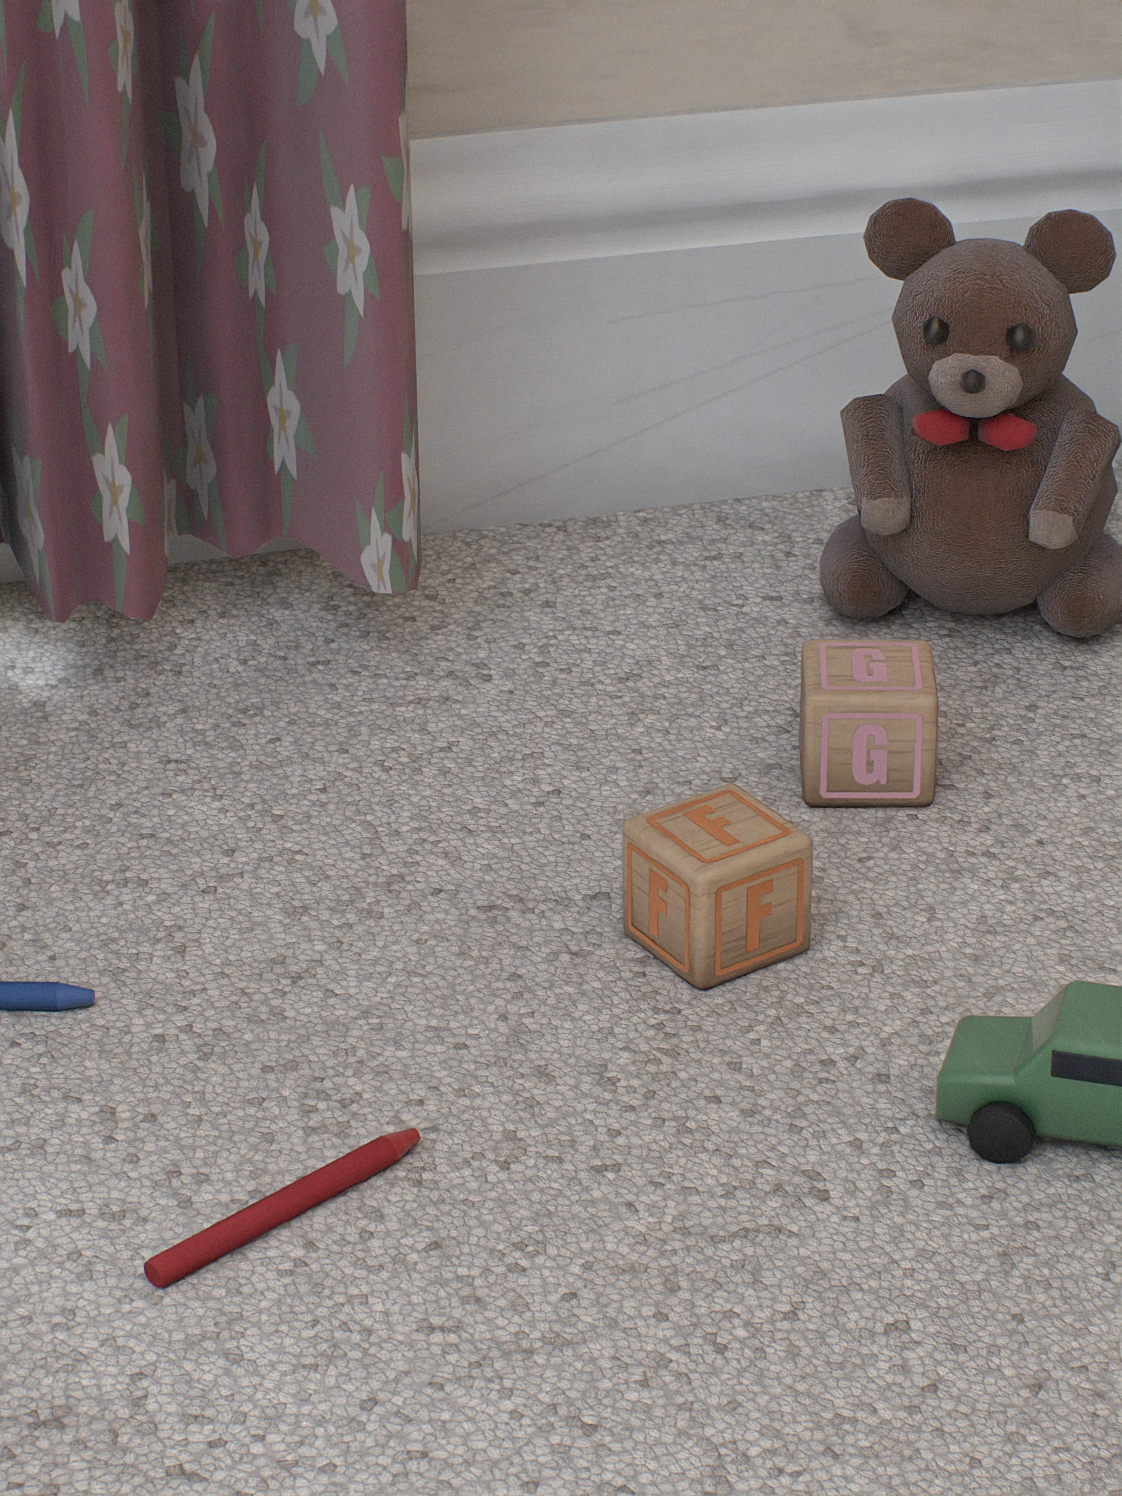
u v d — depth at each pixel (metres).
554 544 1.275
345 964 1.042
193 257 1.159
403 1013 1.020
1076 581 1.193
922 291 1.149
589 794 1.125
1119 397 1.323
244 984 1.034
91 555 1.155
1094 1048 0.936
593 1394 0.875
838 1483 0.845
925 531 1.177
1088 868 1.084
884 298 1.280
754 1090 0.986
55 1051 1.005
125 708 1.175
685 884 1.014
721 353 1.276
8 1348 0.891
